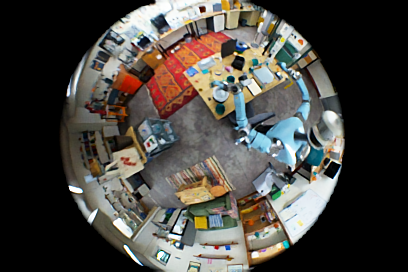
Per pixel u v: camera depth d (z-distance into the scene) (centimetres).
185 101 166.3
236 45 55.5
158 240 98.8
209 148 169.0
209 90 84.2
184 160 184.7
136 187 206.6
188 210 161.9
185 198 150.8
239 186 165.0
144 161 99.7
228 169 166.0
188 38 122.6
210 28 107.7
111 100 140.9
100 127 156.3
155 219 171.6
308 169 70.9
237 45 55.3
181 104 169.4
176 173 194.5
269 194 130.0
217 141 163.9
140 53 99.7
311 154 61.1
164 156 196.0
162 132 136.0
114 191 128.5
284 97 116.1
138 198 166.7
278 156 47.6
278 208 81.3
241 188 164.5
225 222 115.9
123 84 131.5
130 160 69.7
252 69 63.1
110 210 74.1
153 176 218.9
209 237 99.4
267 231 46.3
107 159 161.7
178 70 160.4
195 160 178.9
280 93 117.6
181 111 171.8
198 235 113.8
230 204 127.2
